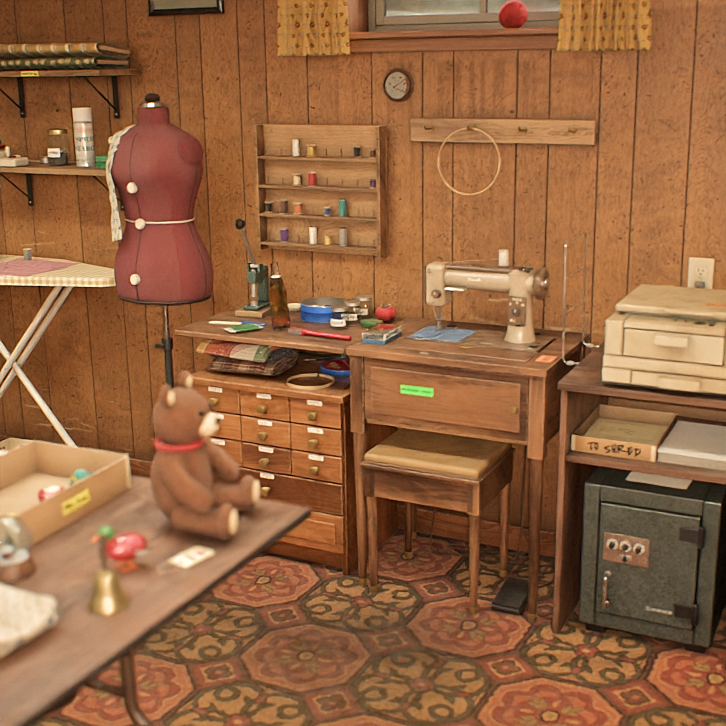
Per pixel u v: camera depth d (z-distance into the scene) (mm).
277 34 3551
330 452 3336
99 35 3858
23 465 2254
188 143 3465
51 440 4438
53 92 4008
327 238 3600
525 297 3162
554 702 2749
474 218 3406
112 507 2105
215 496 2042
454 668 2911
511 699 2765
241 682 2859
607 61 3114
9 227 4261
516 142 3264
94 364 4238
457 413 3078
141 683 2860
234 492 2048
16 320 4363
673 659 2937
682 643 3016
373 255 3594
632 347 2779
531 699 2763
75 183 4065
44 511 1964
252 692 2812
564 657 2956
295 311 3649
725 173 3046
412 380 3116
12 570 1800
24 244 4248
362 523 3319
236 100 3678
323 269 3687
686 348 2719
